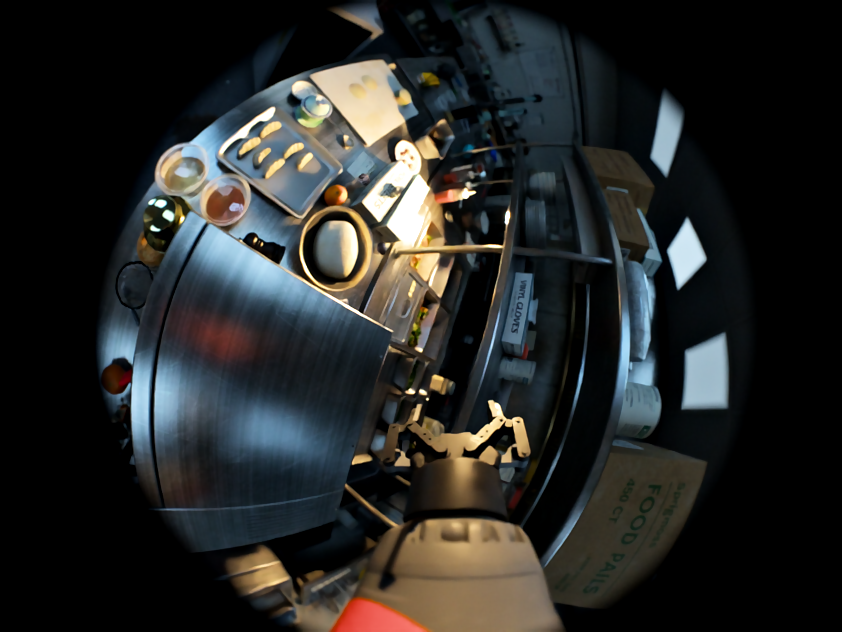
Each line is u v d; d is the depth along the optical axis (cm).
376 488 227.4
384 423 86.1
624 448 25.8
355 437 33.2
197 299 10.0
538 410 257.5
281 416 20.3
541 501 41.5
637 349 29.7
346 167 46.6
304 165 35.1
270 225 34.2
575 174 56.2
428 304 110.1
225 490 10.3
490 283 290.5
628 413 27.6
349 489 48.5
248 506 12.6
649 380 106.9
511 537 5.6
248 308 15.7
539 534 26.7
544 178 61.1
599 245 44.5
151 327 5.3
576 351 256.0
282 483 18.9
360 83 31.3
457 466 11.2
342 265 49.2
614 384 27.9
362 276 56.7
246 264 14.5
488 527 6.1
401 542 5.3
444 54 104.2
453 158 96.8
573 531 18.4
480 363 43.9
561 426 214.3
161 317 6.4
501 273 49.1
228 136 13.6
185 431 7.8
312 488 23.9
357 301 65.5
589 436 32.0
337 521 131.3
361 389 33.5
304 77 17.3
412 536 6.0
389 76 37.3
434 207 92.3
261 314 17.3
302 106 21.0
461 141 109.0
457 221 115.7
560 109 142.0
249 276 15.2
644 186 31.5
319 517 24.2
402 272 82.1
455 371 263.7
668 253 96.0
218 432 11.8
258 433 16.9
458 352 271.4
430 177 87.5
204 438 9.9
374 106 41.5
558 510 26.6
